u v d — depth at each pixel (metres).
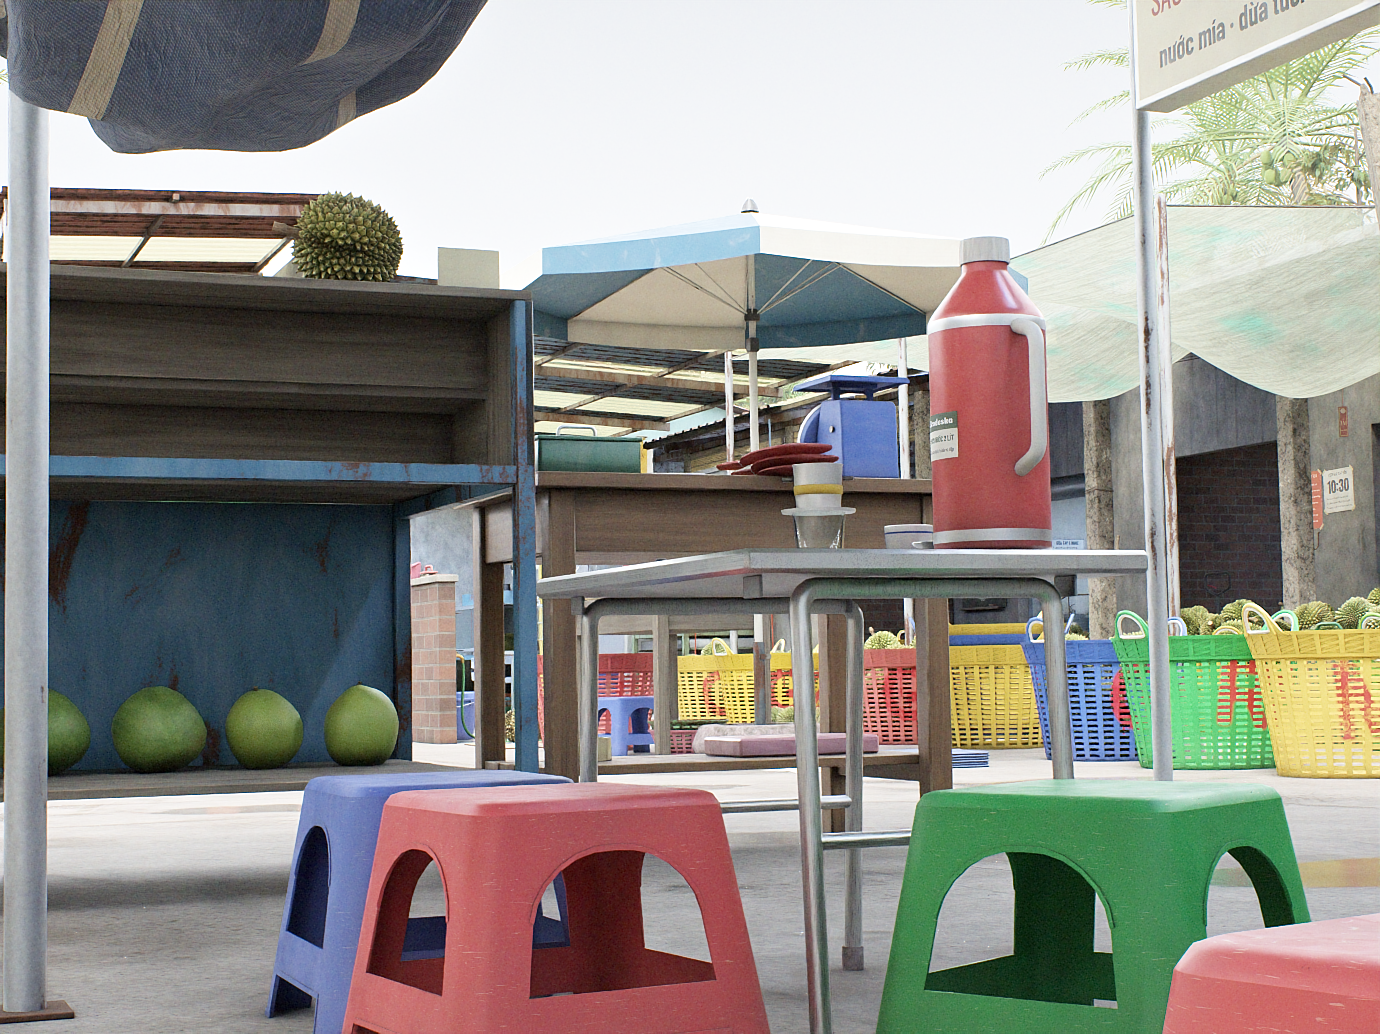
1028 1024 1.807
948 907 3.393
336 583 4.576
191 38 1.200
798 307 9.702
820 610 2.688
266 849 4.802
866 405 4.585
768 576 2.116
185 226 14.981
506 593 20.930
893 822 5.287
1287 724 6.973
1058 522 22.503
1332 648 6.811
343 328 3.957
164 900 3.724
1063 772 2.188
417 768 4.088
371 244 3.797
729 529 4.337
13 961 2.439
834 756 4.467
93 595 4.381
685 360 17.240
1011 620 22.017
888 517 4.480
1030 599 21.954
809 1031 2.253
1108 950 2.849
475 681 4.631
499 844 1.889
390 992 1.994
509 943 1.871
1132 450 20.030
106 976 2.774
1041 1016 1.801
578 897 2.226
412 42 1.260
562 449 4.252
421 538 22.284
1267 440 18.171
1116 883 1.780
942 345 2.225
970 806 1.885
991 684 9.782
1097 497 14.373
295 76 1.348
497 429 3.994
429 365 4.015
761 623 8.719
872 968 2.718
